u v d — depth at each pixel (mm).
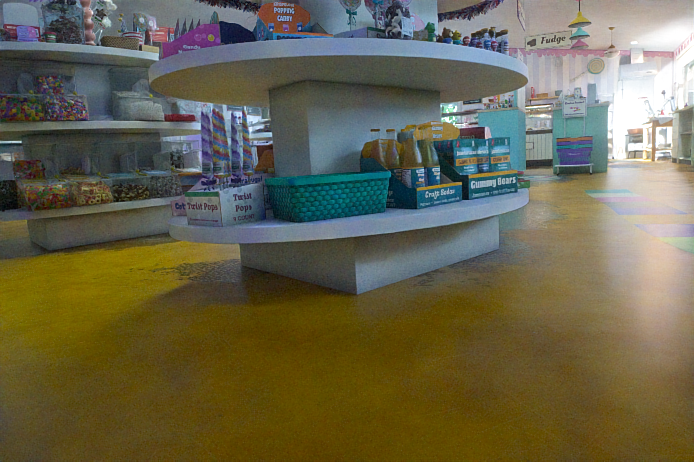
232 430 659
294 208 1166
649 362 780
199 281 1545
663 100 10467
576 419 632
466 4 2052
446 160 1539
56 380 849
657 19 8542
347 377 802
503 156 1599
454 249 1578
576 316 1019
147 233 2720
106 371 878
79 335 1085
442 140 1580
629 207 2689
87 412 728
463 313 1086
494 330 971
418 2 1698
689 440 566
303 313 1157
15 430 682
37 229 2569
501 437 604
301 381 797
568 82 12191
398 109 1666
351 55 1092
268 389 775
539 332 944
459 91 1846
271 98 1527
